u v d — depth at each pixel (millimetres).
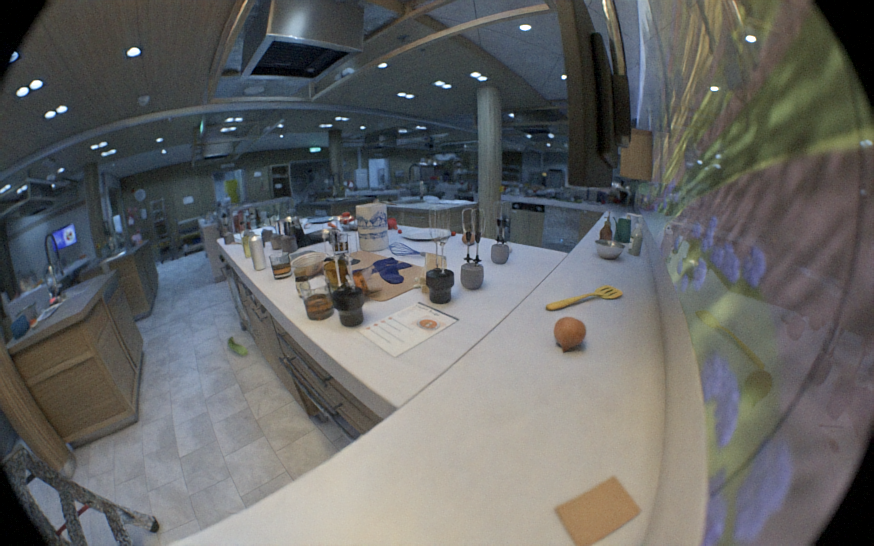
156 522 389
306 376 892
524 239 4469
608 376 427
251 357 1830
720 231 256
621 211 3065
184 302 2715
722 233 248
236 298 1883
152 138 2171
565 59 277
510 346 554
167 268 4269
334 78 2301
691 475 136
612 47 412
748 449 74
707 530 60
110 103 832
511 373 473
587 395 393
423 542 197
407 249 1202
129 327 1348
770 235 116
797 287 70
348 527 209
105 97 710
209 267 4163
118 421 779
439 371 491
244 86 1899
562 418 357
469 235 807
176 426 1027
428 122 4901
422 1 1155
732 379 146
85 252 2409
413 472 291
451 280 731
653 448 256
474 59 2024
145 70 802
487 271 989
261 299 907
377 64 1547
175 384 1366
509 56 2061
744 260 173
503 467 291
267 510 207
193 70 1188
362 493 257
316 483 262
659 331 535
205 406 1259
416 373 487
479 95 2925
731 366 157
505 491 255
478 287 843
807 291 56
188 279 3562
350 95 2982
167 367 1516
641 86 1792
